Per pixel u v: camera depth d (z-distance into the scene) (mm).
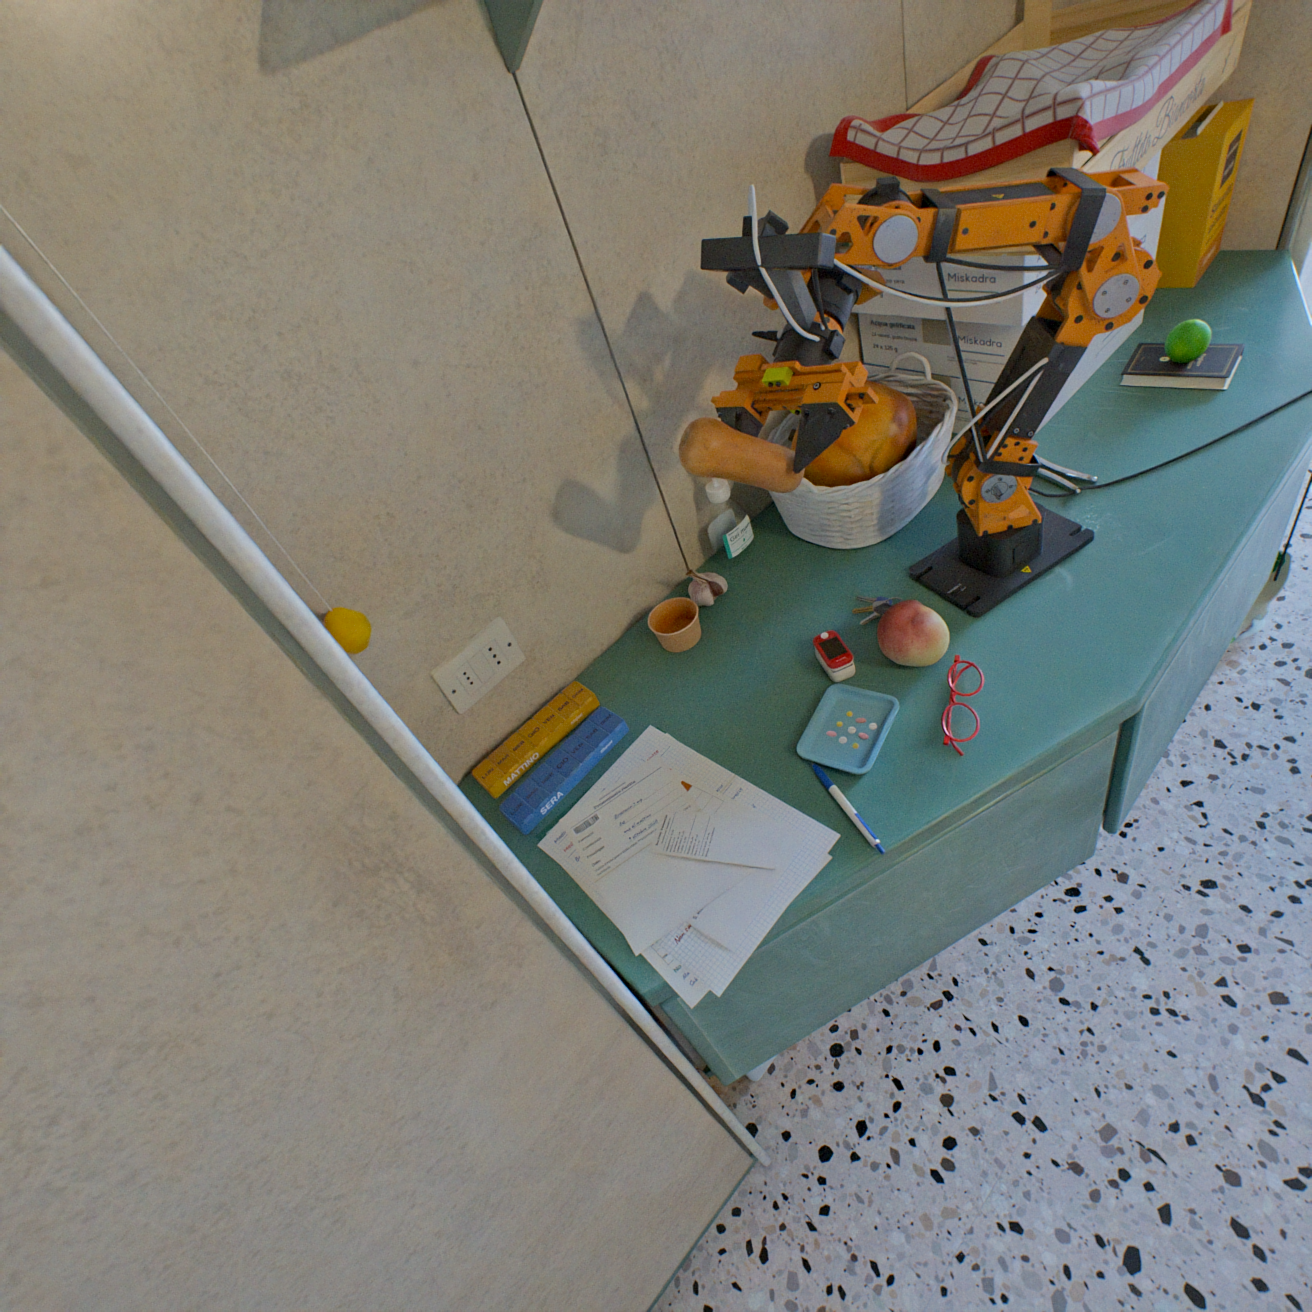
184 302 645
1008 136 867
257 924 441
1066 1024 1222
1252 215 1351
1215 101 1292
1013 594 976
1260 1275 986
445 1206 670
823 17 991
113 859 374
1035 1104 1162
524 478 938
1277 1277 982
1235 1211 1029
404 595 884
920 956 988
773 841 827
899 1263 1084
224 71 611
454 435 855
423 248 759
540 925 633
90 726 346
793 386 757
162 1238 477
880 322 1221
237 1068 468
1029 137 856
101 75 567
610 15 802
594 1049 744
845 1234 1122
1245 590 1115
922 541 1097
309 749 424
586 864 879
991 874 931
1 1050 372
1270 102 1249
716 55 904
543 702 1094
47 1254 429
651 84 861
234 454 711
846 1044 1295
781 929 788
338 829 455
